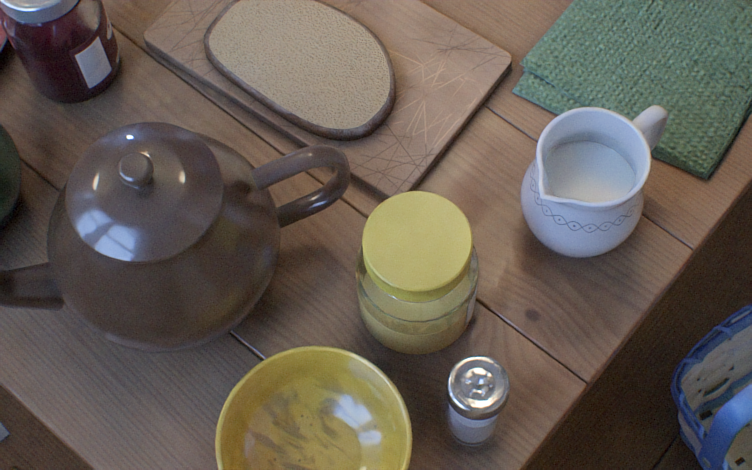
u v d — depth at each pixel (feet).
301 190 2.690
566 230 2.434
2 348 2.539
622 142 2.444
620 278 2.583
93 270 2.243
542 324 2.541
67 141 2.757
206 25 2.847
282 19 2.806
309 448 2.402
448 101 2.742
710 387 3.332
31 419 3.456
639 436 3.402
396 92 2.755
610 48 2.809
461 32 2.824
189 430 2.454
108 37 2.710
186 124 2.771
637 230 2.632
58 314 2.571
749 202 3.716
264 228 2.357
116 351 2.532
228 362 2.517
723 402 3.396
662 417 3.424
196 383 2.498
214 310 2.299
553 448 3.391
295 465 2.387
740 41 2.787
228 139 2.751
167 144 2.248
